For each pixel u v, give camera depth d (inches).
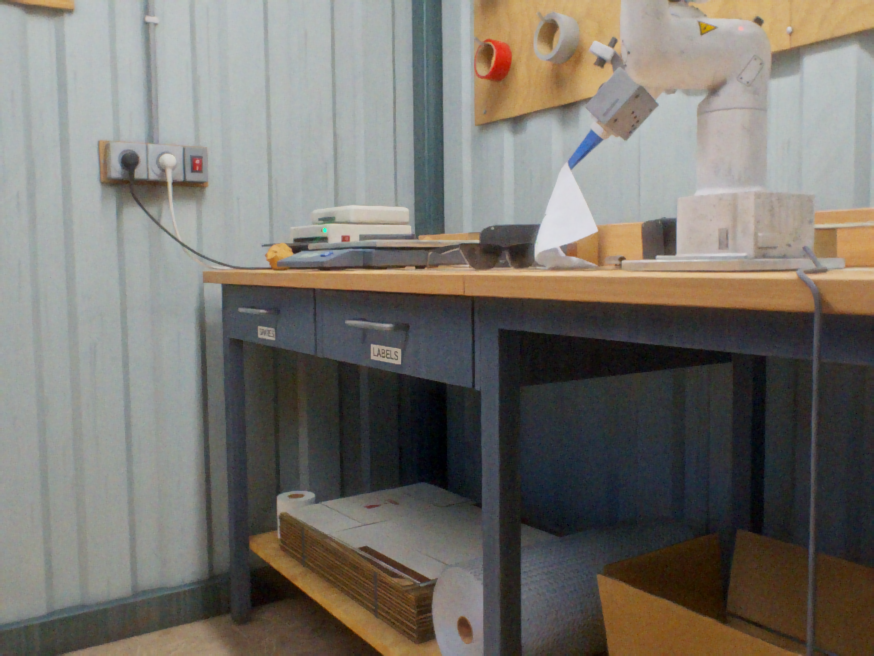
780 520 60.86
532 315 41.20
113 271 78.30
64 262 76.54
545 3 77.89
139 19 78.94
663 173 67.64
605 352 50.22
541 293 38.11
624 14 37.87
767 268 35.73
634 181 71.20
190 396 82.93
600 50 46.55
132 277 79.89
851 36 53.91
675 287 31.50
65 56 75.08
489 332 44.29
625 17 37.79
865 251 50.54
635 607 40.69
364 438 94.39
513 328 42.54
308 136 88.26
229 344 80.16
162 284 80.83
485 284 41.72
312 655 75.64
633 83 44.13
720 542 64.70
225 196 84.25
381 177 93.31
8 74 72.65
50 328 76.21
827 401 56.58
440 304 48.03
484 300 44.53
